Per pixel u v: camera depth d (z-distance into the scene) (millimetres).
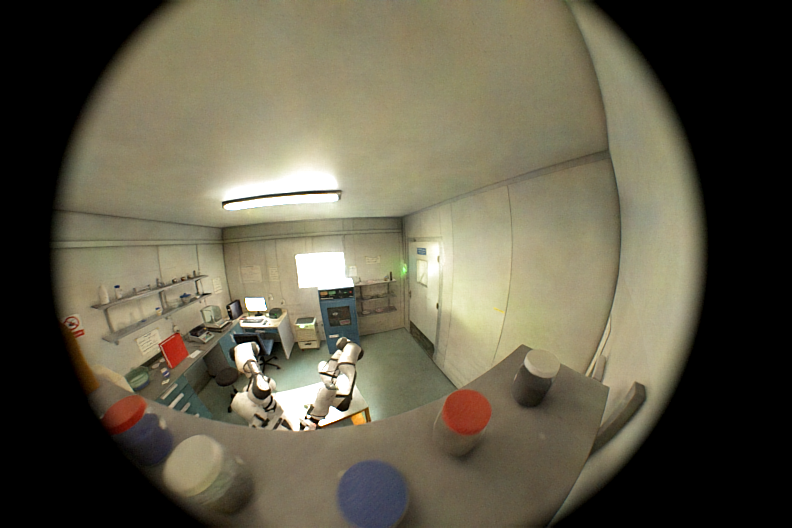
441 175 995
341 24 115
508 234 999
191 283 1330
